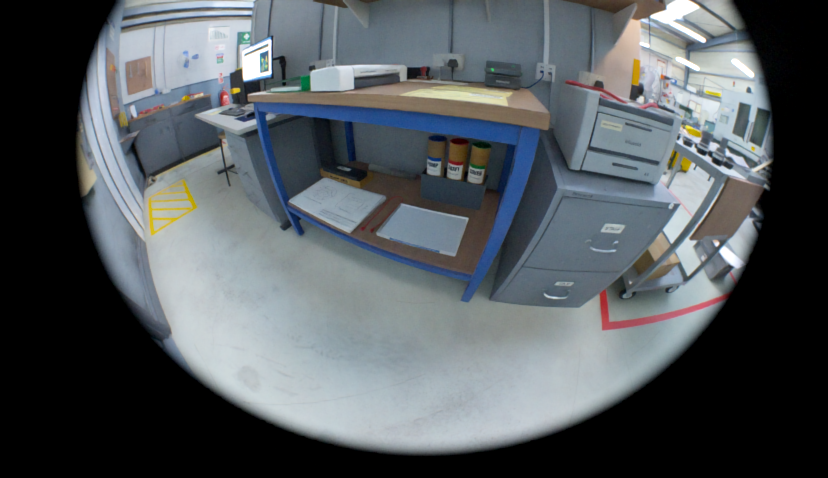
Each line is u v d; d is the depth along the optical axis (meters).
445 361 0.411
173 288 0.307
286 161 1.092
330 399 0.180
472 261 0.673
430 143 0.952
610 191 0.388
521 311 0.613
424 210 0.956
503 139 0.407
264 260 0.779
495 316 0.611
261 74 1.129
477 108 0.378
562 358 0.317
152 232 0.520
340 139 1.481
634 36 0.557
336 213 0.887
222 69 2.185
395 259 0.720
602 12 0.588
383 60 1.127
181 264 0.477
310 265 0.835
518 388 0.237
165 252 0.468
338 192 1.050
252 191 1.044
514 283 0.600
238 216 1.046
